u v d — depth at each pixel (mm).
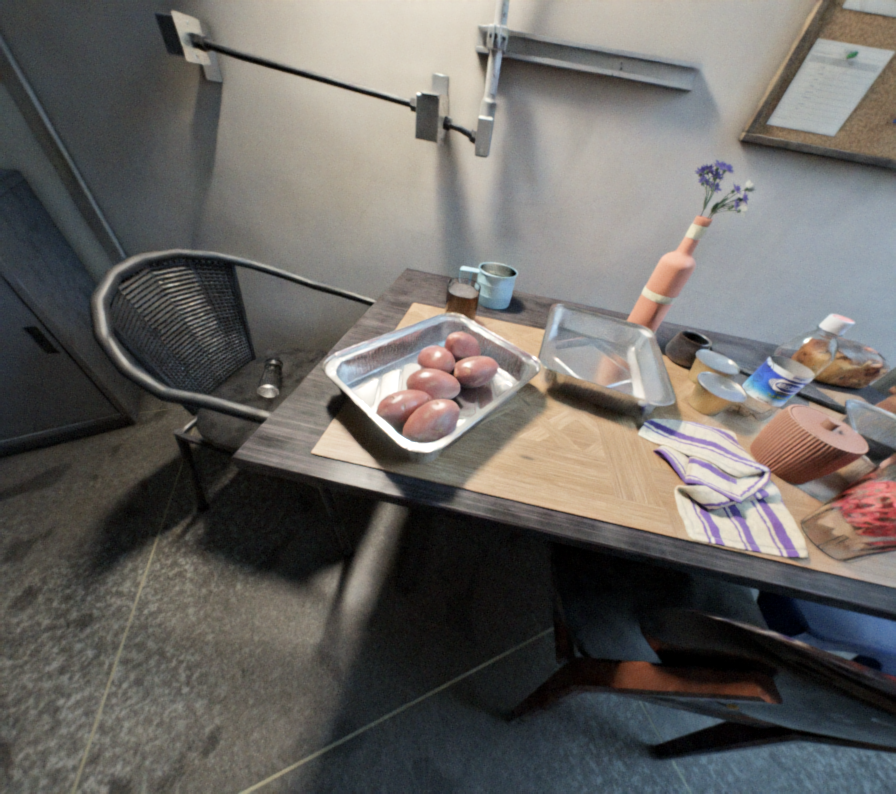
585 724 761
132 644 754
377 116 794
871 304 879
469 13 658
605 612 558
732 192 567
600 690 438
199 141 899
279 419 457
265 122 843
